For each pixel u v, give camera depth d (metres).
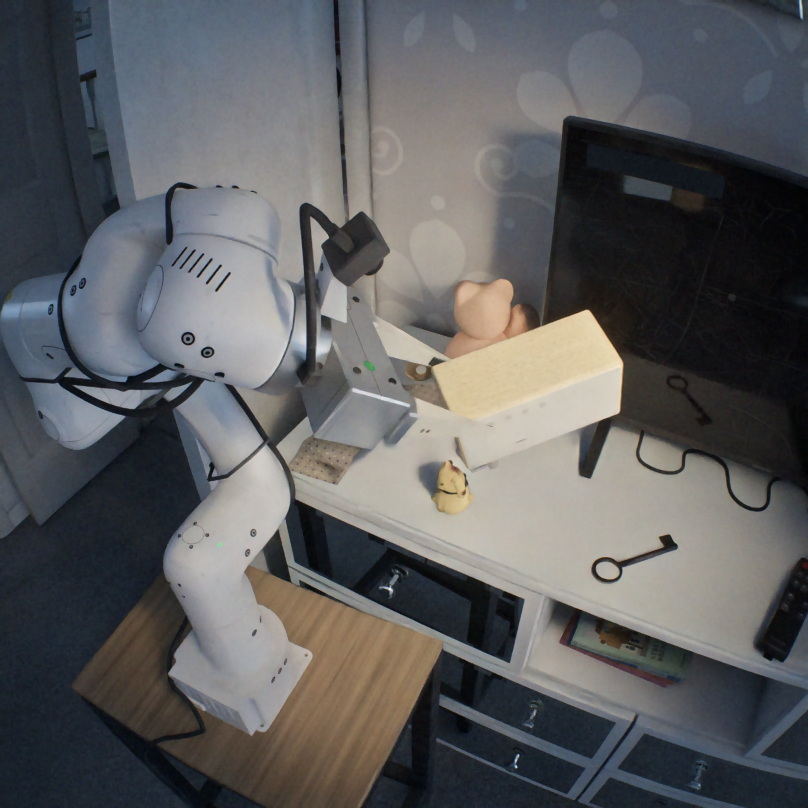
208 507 0.636
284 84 0.904
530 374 0.531
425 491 0.915
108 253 0.416
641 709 0.883
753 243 0.680
